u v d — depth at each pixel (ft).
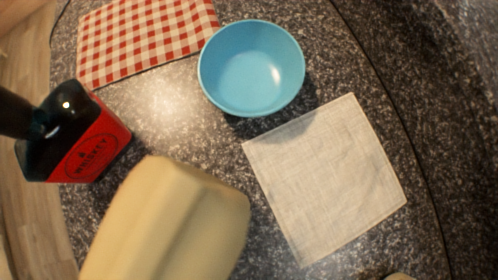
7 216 3.837
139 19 1.325
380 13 0.995
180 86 1.218
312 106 1.176
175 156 1.128
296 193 1.070
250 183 1.091
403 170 1.083
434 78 0.826
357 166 1.092
